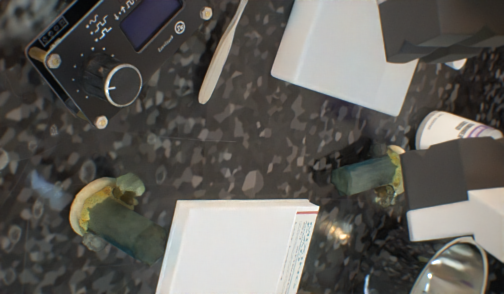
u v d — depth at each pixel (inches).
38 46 10.52
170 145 12.61
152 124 12.27
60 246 11.82
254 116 13.61
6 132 10.73
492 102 18.37
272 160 14.21
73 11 10.71
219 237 13.44
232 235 13.63
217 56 12.51
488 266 19.62
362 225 16.50
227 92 13.06
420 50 5.58
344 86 13.95
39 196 11.34
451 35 5.20
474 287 17.51
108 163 11.95
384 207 16.82
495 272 19.48
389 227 17.15
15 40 10.43
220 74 12.86
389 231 16.90
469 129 16.04
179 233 12.98
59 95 10.93
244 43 12.99
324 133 14.90
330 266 16.20
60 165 11.42
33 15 10.49
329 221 15.76
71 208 11.65
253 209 13.78
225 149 13.40
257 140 13.83
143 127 12.17
